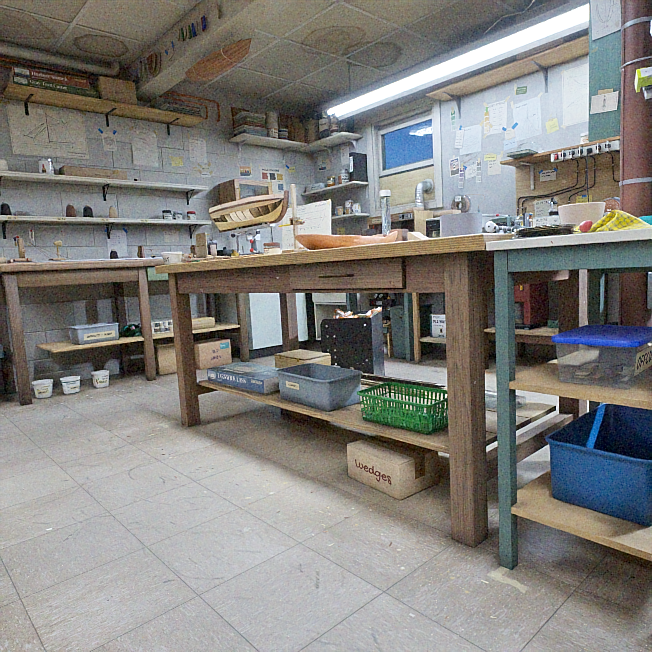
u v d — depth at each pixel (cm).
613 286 329.7
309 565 126.7
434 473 167.8
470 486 128.6
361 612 108.4
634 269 142.8
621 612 104.0
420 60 414.1
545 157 337.2
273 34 357.0
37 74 336.3
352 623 105.2
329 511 154.4
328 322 271.0
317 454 202.5
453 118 401.7
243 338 418.2
